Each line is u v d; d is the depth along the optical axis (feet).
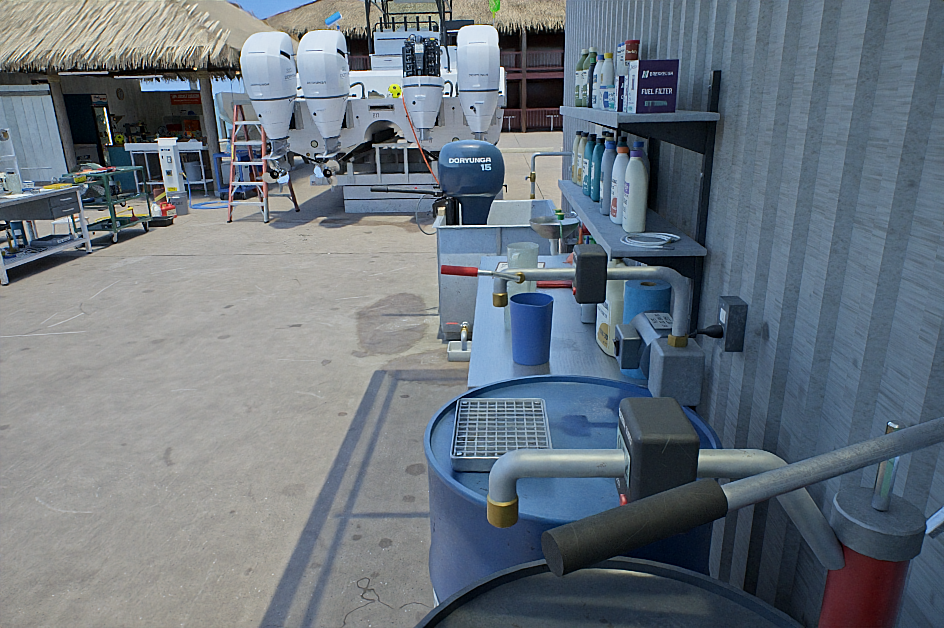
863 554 1.863
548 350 6.496
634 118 5.288
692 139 5.628
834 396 3.780
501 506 1.908
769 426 4.569
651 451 1.735
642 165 6.241
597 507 3.598
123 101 58.523
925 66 2.881
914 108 2.944
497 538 3.615
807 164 3.989
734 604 2.879
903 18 3.114
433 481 4.037
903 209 3.069
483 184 15.607
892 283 3.176
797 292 4.217
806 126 3.944
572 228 12.305
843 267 3.651
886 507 1.886
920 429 1.607
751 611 2.836
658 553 3.568
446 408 4.681
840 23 3.684
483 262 10.591
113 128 56.806
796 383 4.262
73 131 50.817
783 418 4.462
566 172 17.835
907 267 3.096
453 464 3.946
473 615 2.865
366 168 39.505
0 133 23.677
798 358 4.231
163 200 37.629
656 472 1.755
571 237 15.092
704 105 5.884
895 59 3.179
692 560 3.778
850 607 1.946
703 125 5.588
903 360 3.133
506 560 3.631
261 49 27.113
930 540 2.949
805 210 4.062
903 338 3.131
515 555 3.588
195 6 38.931
